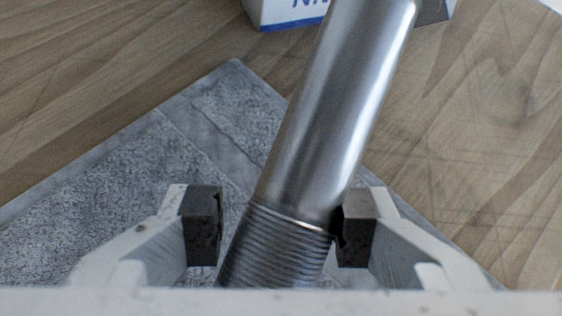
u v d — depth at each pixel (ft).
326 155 0.312
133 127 0.784
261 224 0.315
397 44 0.329
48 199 0.686
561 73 1.115
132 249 0.269
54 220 0.670
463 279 0.249
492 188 0.873
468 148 0.920
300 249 0.307
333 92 0.315
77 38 0.891
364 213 0.319
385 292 0.211
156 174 0.743
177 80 0.878
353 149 0.321
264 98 0.876
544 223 0.850
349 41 0.319
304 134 0.316
